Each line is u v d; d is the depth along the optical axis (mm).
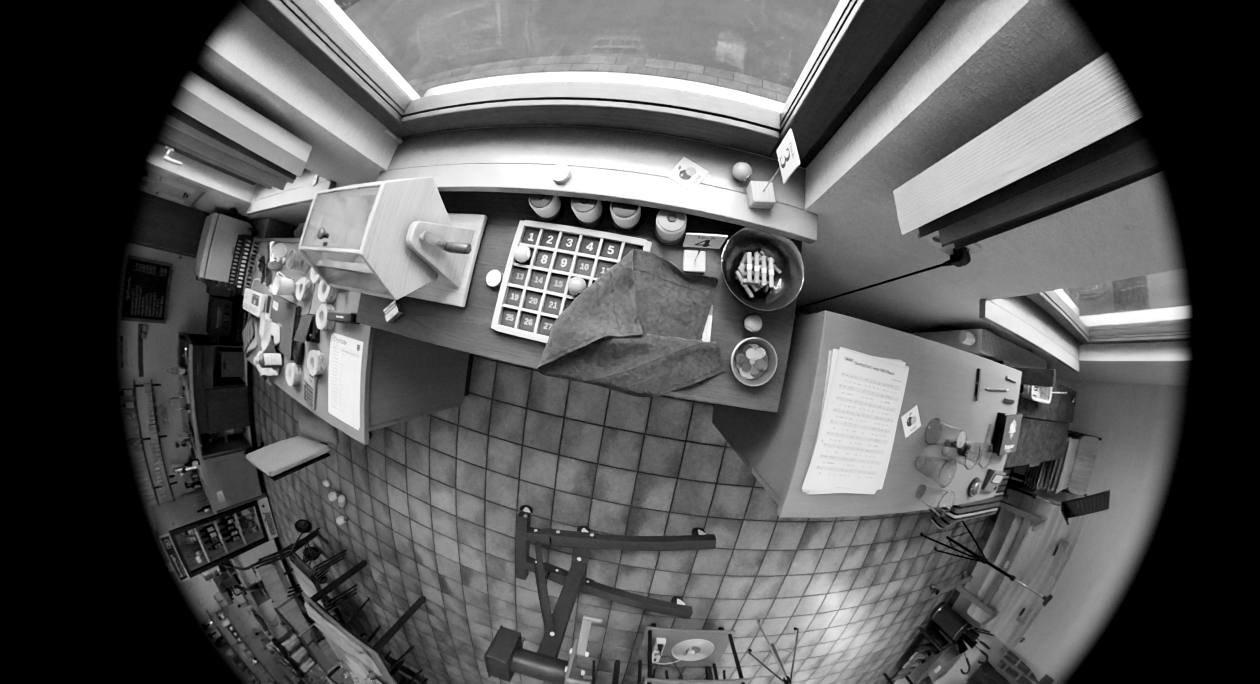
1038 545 703
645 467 1458
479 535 1442
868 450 544
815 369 561
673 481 1456
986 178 160
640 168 534
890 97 247
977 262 444
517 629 1418
